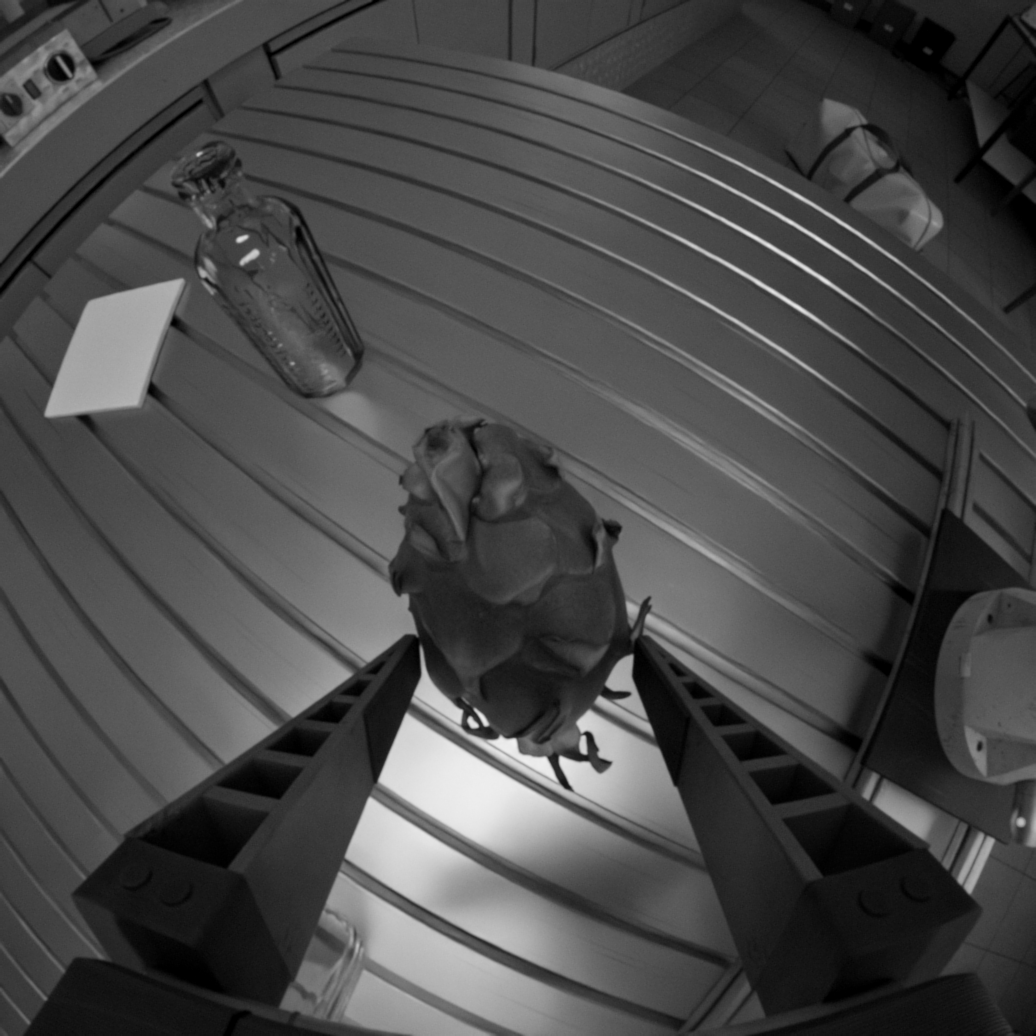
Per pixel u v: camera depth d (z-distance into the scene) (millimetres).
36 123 309
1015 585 218
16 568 239
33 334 295
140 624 234
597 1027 176
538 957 190
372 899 198
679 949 193
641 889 201
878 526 255
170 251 327
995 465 271
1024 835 136
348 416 268
